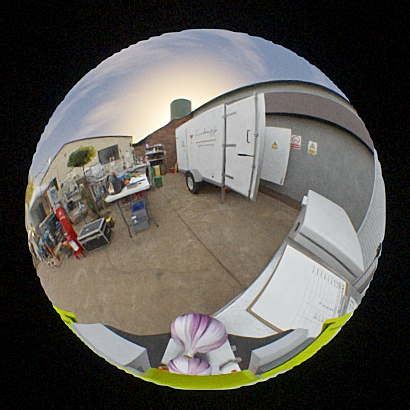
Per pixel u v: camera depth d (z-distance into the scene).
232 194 2.586
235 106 0.897
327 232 0.223
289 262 0.175
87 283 0.462
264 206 2.056
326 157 0.891
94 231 0.881
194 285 0.812
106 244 1.067
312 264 0.146
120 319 0.337
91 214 1.657
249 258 1.048
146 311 0.514
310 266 0.144
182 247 1.223
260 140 0.855
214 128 1.434
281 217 1.687
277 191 2.297
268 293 0.129
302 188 1.667
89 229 0.894
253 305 0.116
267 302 0.114
